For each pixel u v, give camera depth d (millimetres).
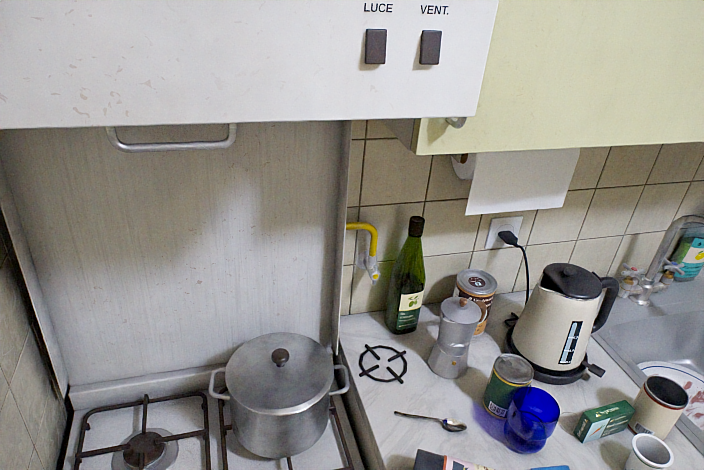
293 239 1000
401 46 432
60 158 801
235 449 997
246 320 1069
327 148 923
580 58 641
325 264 1054
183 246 940
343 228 965
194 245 946
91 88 382
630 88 688
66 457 957
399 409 999
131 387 1050
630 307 1325
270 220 964
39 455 894
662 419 940
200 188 893
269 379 914
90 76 378
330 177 954
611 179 1225
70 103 384
